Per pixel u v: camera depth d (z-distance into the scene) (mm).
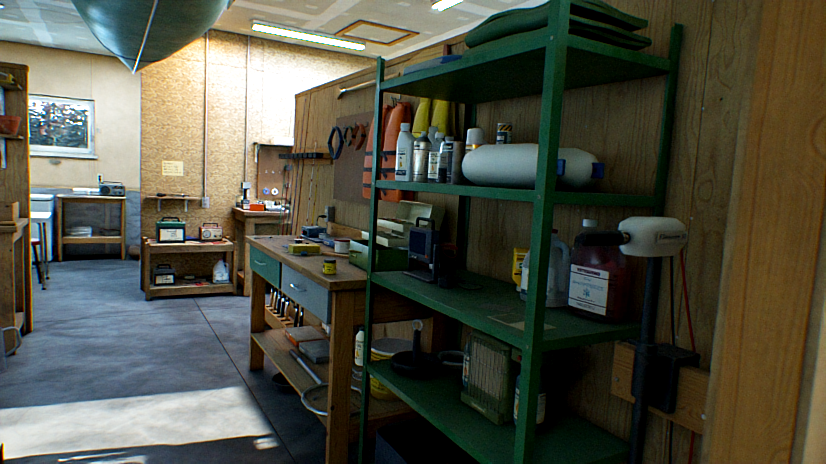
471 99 2161
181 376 3335
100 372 3327
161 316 4628
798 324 520
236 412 2885
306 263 2513
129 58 3734
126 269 6578
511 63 1475
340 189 3570
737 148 574
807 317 514
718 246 1384
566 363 1846
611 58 1356
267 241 3214
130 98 7482
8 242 3449
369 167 2964
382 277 2060
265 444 2565
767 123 544
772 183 540
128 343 3890
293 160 4482
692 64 1444
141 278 5522
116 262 7000
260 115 5941
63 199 6761
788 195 527
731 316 576
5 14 5475
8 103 3783
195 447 2502
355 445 2603
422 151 1899
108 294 5291
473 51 1629
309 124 4189
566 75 1594
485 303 1709
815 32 507
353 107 3438
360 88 3265
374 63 6564
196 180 5682
